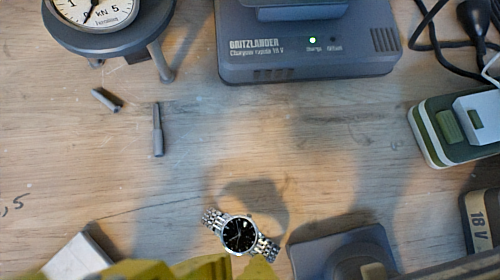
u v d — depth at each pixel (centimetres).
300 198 27.9
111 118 29.8
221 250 26.3
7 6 33.7
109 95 30.6
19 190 27.4
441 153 26.7
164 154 28.8
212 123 29.9
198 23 33.6
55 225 26.5
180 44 32.6
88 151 28.7
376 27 29.3
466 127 26.2
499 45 34.0
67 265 24.3
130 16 21.7
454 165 28.1
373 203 27.9
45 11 23.2
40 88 30.6
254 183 28.2
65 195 27.4
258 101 30.8
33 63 31.5
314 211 27.6
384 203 28.0
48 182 27.7
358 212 27.7
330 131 30.0
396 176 28.8
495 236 23.6
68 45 22.4
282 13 27.9
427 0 35.6
